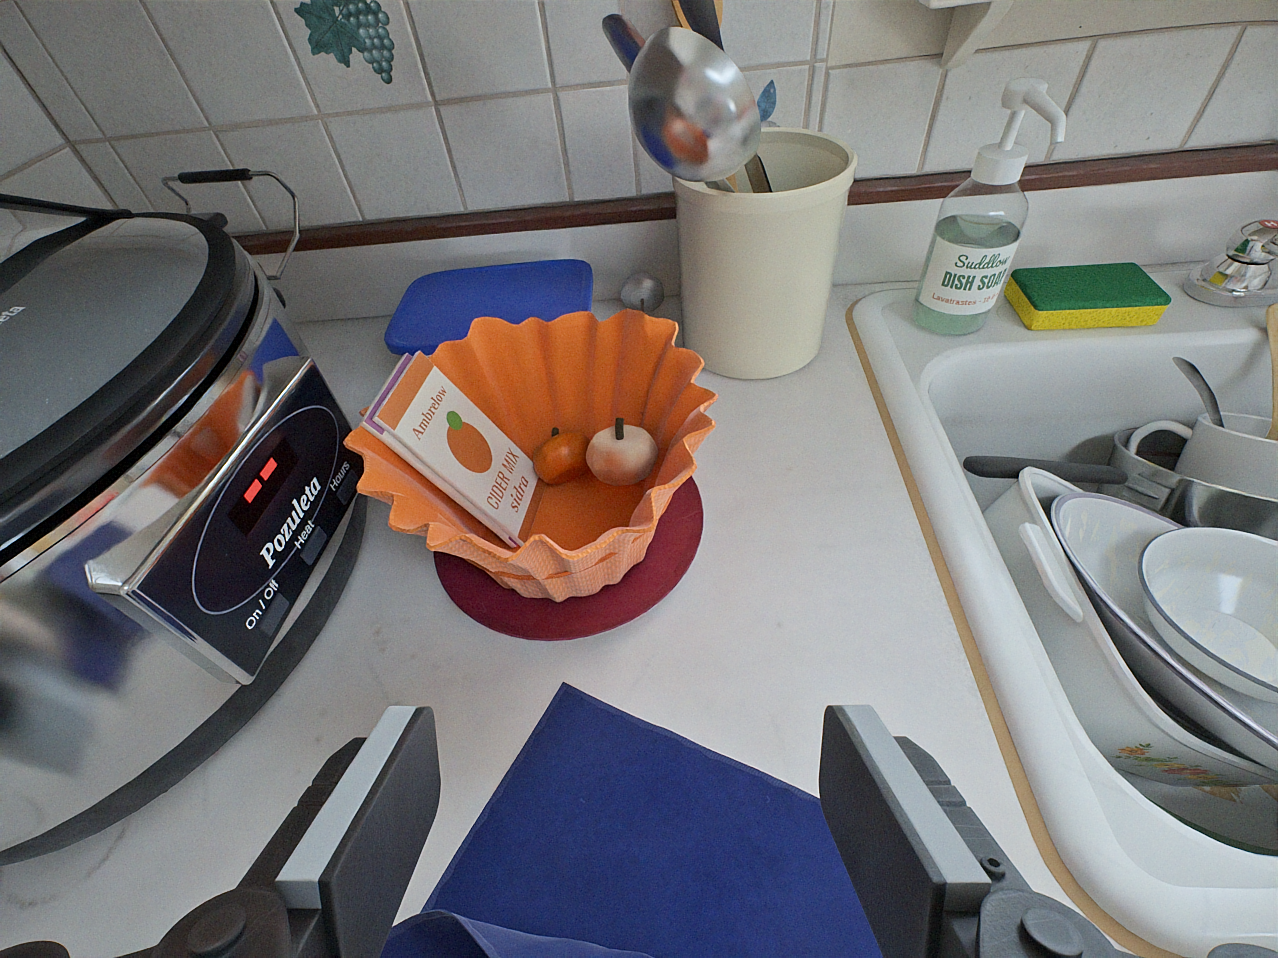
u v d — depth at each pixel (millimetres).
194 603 274
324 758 344
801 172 504
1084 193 542
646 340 400
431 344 508
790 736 325
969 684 333
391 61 514
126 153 585
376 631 399
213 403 287
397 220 625
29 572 228
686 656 364
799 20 477
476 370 419
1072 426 567
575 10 481
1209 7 461
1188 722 350
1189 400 539
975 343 523
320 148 570
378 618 406
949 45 475
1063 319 513
